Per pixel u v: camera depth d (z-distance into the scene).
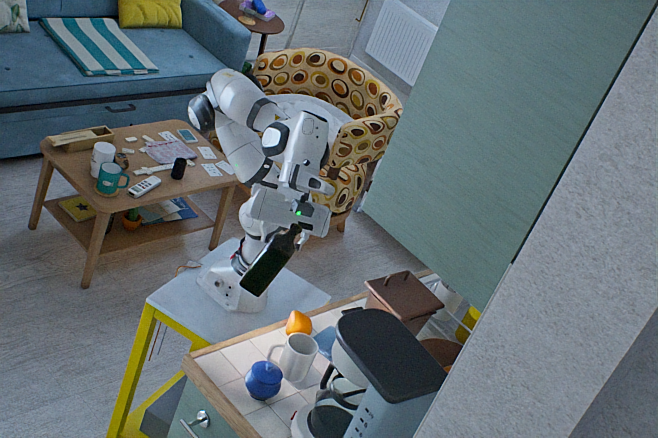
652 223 1.358
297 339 2.315
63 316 3.518
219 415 2.214
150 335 2.736
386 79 6.180
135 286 3.794
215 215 4.398
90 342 3.455
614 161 1.382
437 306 2.493
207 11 4.828
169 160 3.826
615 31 1.359
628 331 1.417
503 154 1.532
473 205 1.593
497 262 1.580
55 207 3.798
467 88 1.557
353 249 4.556
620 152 1.372
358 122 4.067
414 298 2.487
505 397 1.602
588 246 1.438
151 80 4.396
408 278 2.555
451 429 1.701
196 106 2.507
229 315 2.714
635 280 1.393
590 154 1.407
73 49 4.287
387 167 1.712
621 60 1.361
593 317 1.454
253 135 2.614
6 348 3.294
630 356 1.468
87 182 3.533
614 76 1.373
